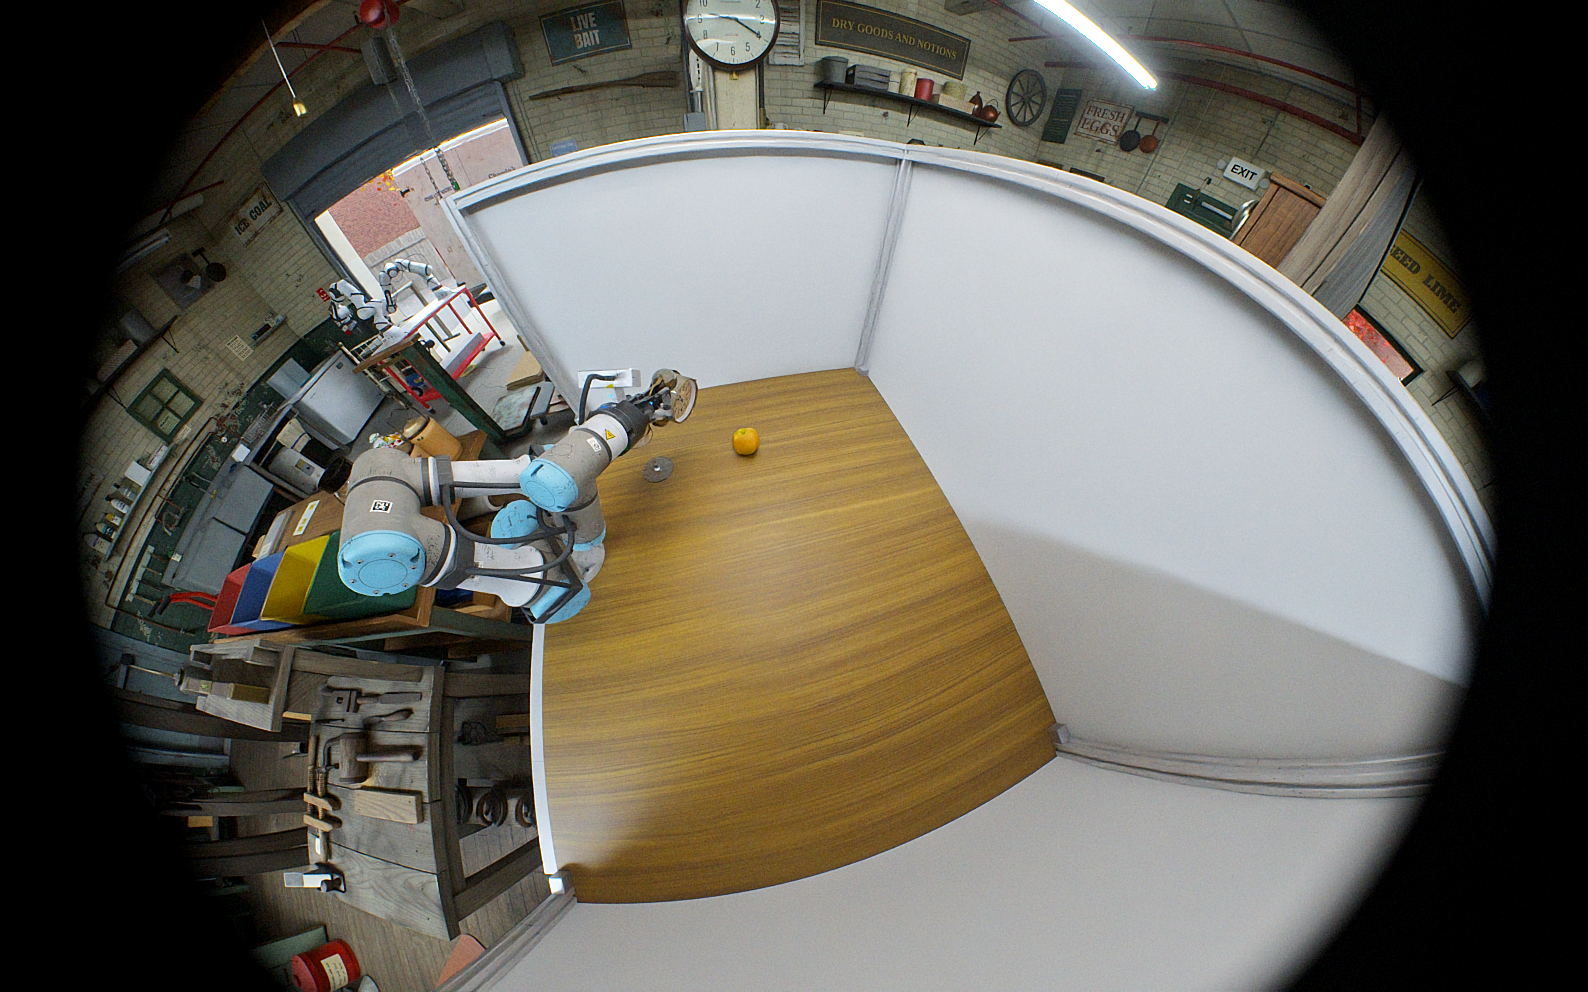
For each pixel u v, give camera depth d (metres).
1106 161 1.595
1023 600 0.480
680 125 1.741
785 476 0.696
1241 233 0.142
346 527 0.140
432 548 0.205
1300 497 0.098
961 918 0.158
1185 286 0.159
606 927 0.195
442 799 0.375
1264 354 0.110
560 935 0.164
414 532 0.188
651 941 0.181
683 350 0.746
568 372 0.689
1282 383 0.101
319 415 1.542
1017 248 0.332
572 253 0.466
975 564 0.580
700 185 0.436
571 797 0.333
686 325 0.688
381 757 0.323
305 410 1.408
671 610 0.522
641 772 0.370
